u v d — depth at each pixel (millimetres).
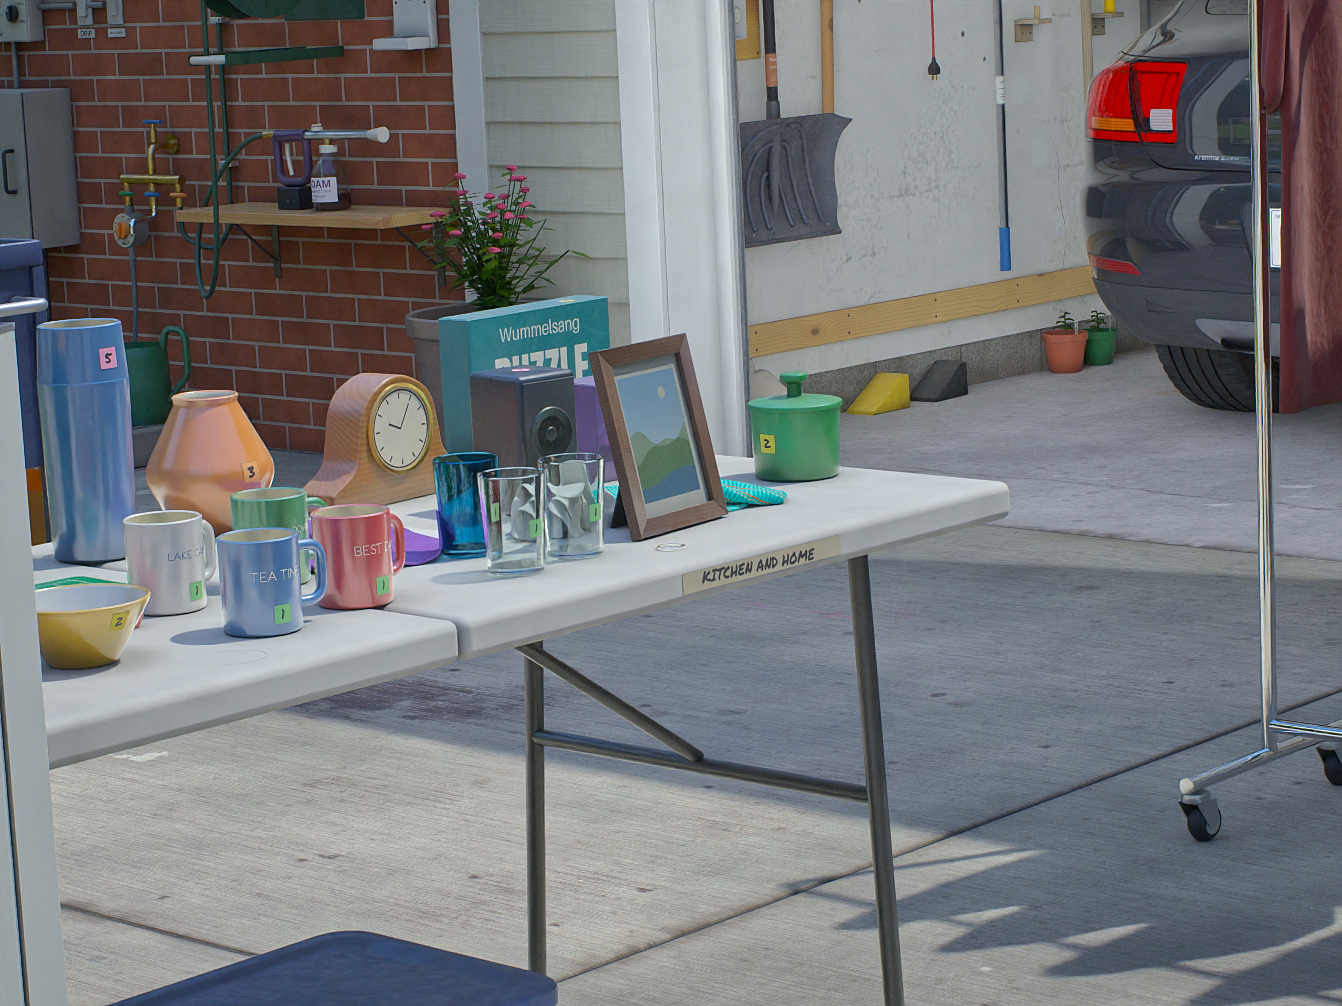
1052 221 10344
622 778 5608
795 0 9365
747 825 5279
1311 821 5148
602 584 3435
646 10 8198
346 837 5318
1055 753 5639
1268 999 4322
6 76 10044
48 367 3643
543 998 3575
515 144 8623
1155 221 8391
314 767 5782
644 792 5511
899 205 9780
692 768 4123
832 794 3974
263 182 9327
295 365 9355
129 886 5095
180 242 9612
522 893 4962
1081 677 6189
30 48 9944
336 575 3345
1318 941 4553
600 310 4254
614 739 5882
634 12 8225
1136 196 8443
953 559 7382
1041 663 6320
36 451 5997
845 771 5586
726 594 7113
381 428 3948
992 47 10050
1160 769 5502
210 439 3768
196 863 5207
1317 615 6628
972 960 4543
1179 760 5554
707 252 8423
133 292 9642
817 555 3678
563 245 8557
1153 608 6767
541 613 3365
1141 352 10669
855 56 9578
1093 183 8609
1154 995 4360
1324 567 7100
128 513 3688
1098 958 4525
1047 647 6455
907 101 9770
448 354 4099
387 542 3362
